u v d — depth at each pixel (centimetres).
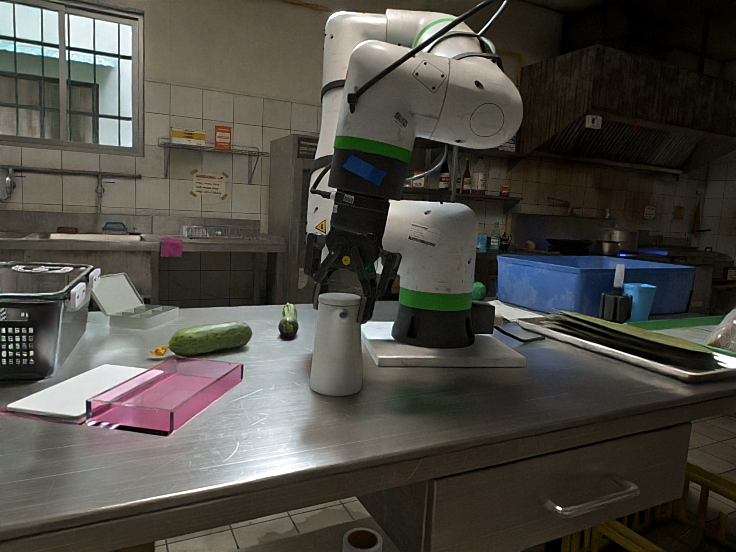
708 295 510.3
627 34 405.0
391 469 53.6
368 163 63.5
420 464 55.2
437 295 89.1
